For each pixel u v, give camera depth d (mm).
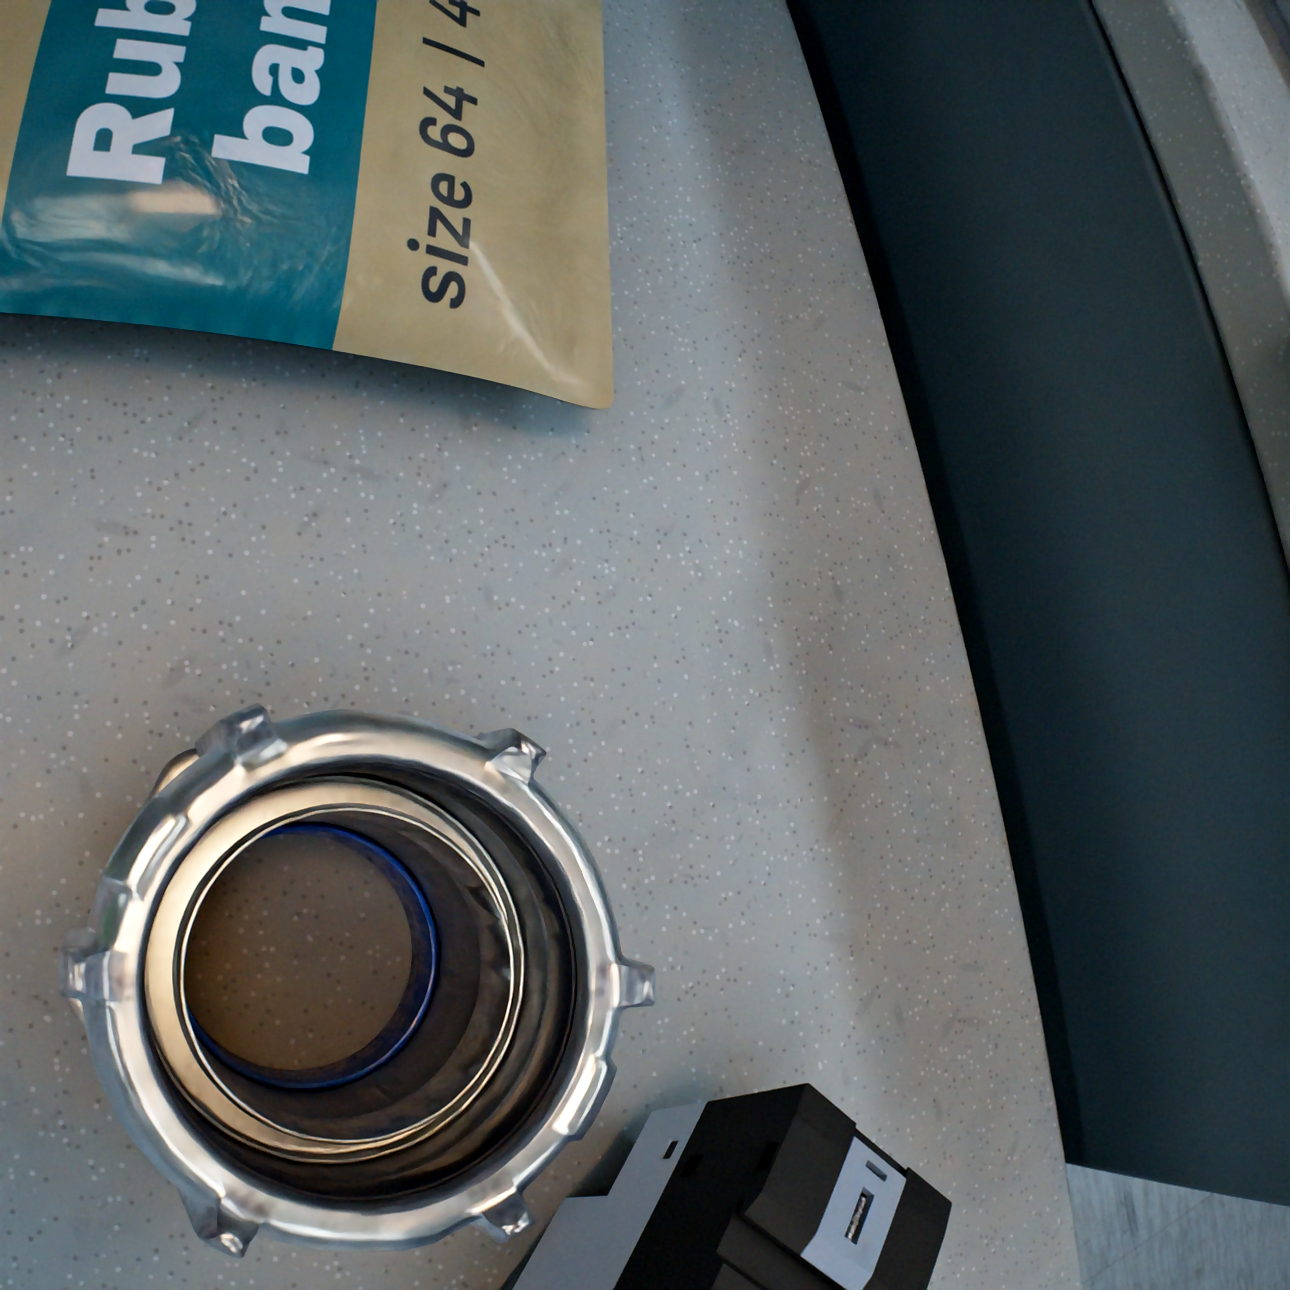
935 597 304
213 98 194
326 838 216
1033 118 290
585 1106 149
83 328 212
